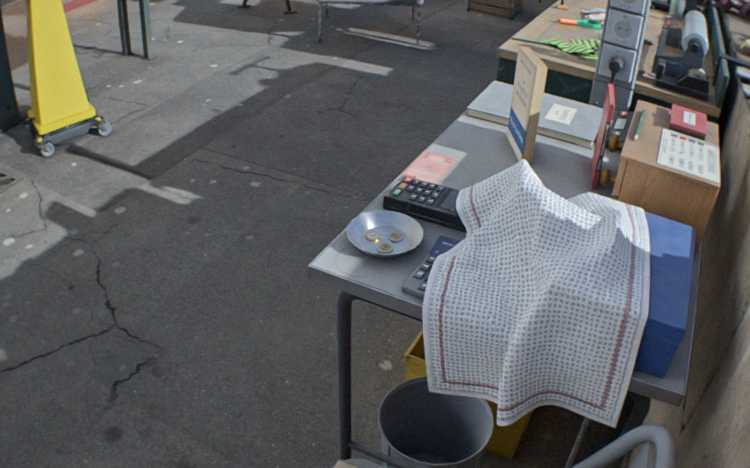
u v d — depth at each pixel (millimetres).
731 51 1621
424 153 1186
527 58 1104
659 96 1441
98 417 1497
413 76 3559
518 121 1181
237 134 2855
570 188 1112
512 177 909
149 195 2395
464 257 884
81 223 2216
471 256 886
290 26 4332
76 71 2608
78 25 4537
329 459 1466
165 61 3701
